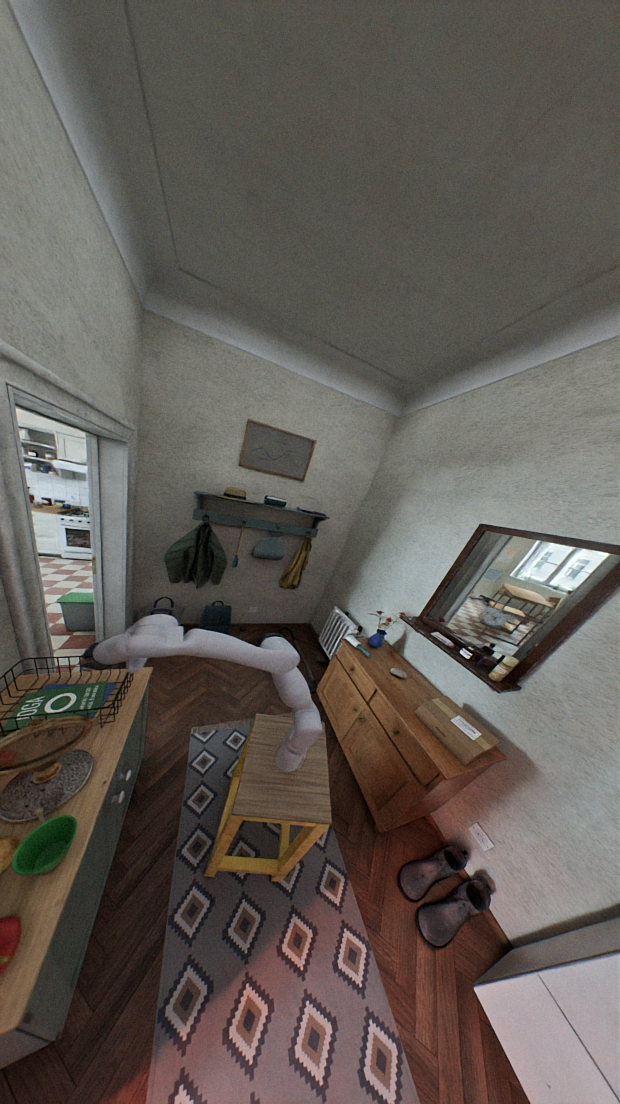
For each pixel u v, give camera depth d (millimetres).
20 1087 587
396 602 1774
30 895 447
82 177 773
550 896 862
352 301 1202
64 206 725
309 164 746
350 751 1403
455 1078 696
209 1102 609
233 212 921
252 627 2749
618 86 523
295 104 638
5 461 662
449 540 1461
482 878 1048
